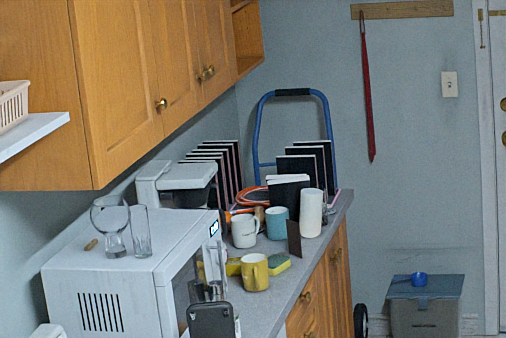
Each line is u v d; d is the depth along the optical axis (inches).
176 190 130.49
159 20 115.88
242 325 115.55
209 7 132.51
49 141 100.29
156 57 114.93
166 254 108.54
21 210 110.61
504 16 168.04
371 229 185.32
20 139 88.24
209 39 132.35
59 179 101.24
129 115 107.69
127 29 107.38
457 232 181.23
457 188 178.89
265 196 158.83
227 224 145.23
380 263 186.79
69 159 100.28
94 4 99.74
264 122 184.68
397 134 178.92
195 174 130.55
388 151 180.25
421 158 179.04
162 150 150.62
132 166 140.06
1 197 106.53
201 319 104.08
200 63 128.82
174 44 120.43
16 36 97.92
